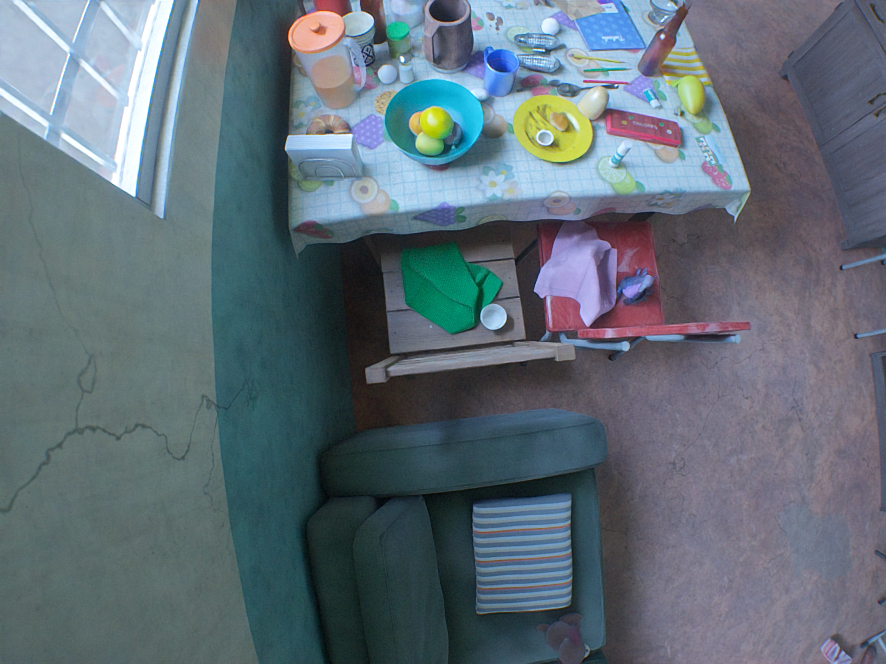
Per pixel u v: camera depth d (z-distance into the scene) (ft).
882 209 4.545
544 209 3.270
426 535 3.357
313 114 3.158
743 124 5.891
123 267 1.381
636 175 3.069
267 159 3.053
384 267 4.021
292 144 2.665
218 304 2.153
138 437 1.352
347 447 3.486
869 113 4.359
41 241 0.974
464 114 3.022
